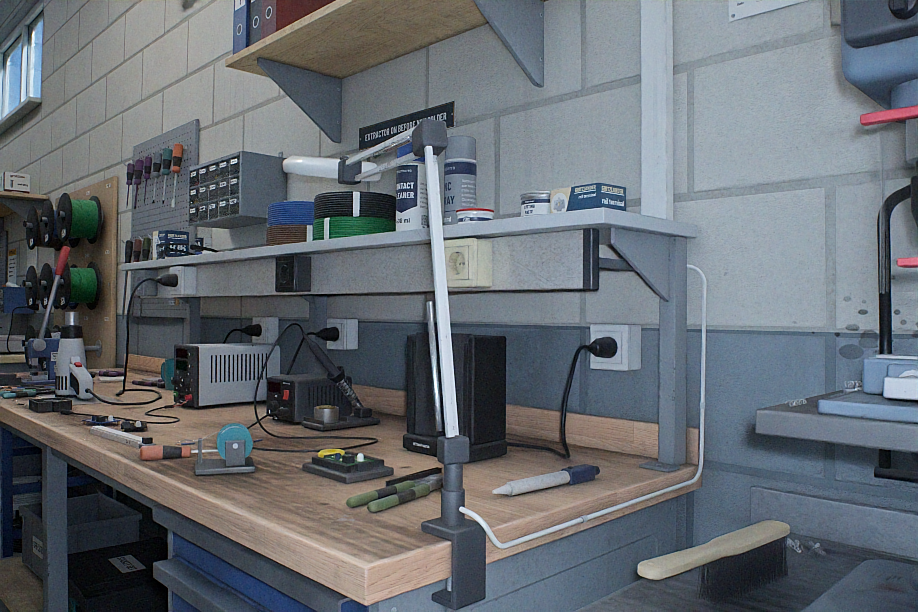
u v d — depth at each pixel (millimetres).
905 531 960
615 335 1269
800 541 1032
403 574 738
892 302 996
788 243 1101
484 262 1202
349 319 1867
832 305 1055
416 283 1353
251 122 2310
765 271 1127
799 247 1089
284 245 1616
